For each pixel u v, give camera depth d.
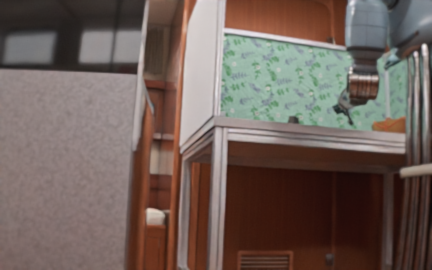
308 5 2.739
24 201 1.126
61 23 1.227
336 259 2.495
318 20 2.737
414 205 1.021
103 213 1.142
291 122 1.536
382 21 1.096
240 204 2.409
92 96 1.196
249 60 2.340
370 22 1.094
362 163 2.293
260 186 2.455
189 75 2.035
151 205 3.258
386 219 2.330
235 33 2.333
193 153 1.817
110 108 1.195
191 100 1.894
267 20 2.645
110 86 1.206
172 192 2.332
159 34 3.356
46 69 1.198
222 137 1.411
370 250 2.559
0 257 1.091
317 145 1.480
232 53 2.324
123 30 1.239
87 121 1.182
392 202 2.350
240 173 2.439
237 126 1.412
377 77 1.148
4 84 1.179
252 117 2.289
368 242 2.565
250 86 2.316
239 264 2.346
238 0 2.622
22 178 1.137
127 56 1.226
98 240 1.127
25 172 1.141
